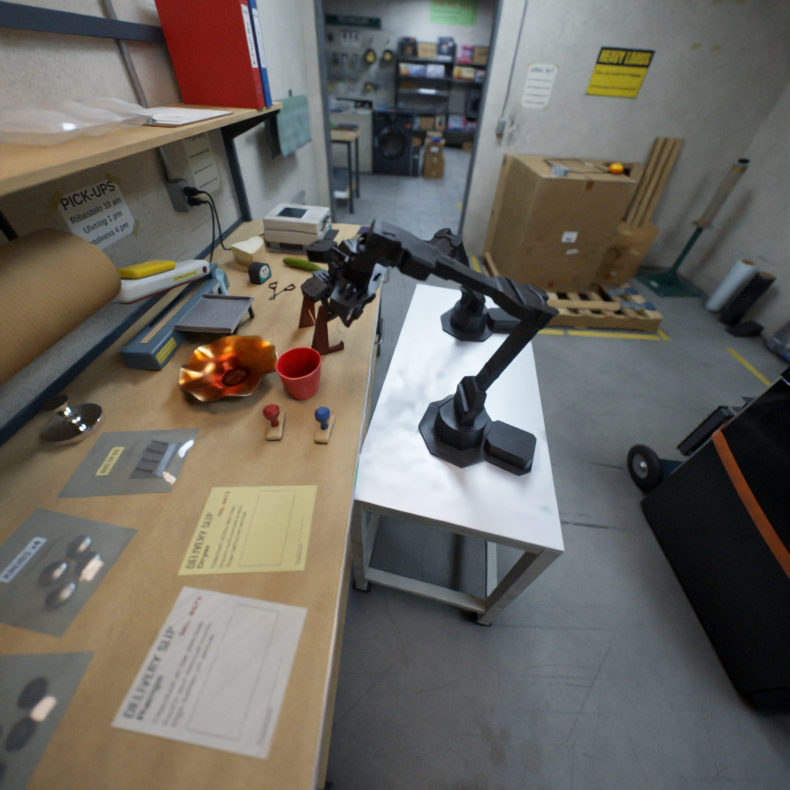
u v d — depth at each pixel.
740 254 2.863
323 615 0.497
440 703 1.023
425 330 1.223
